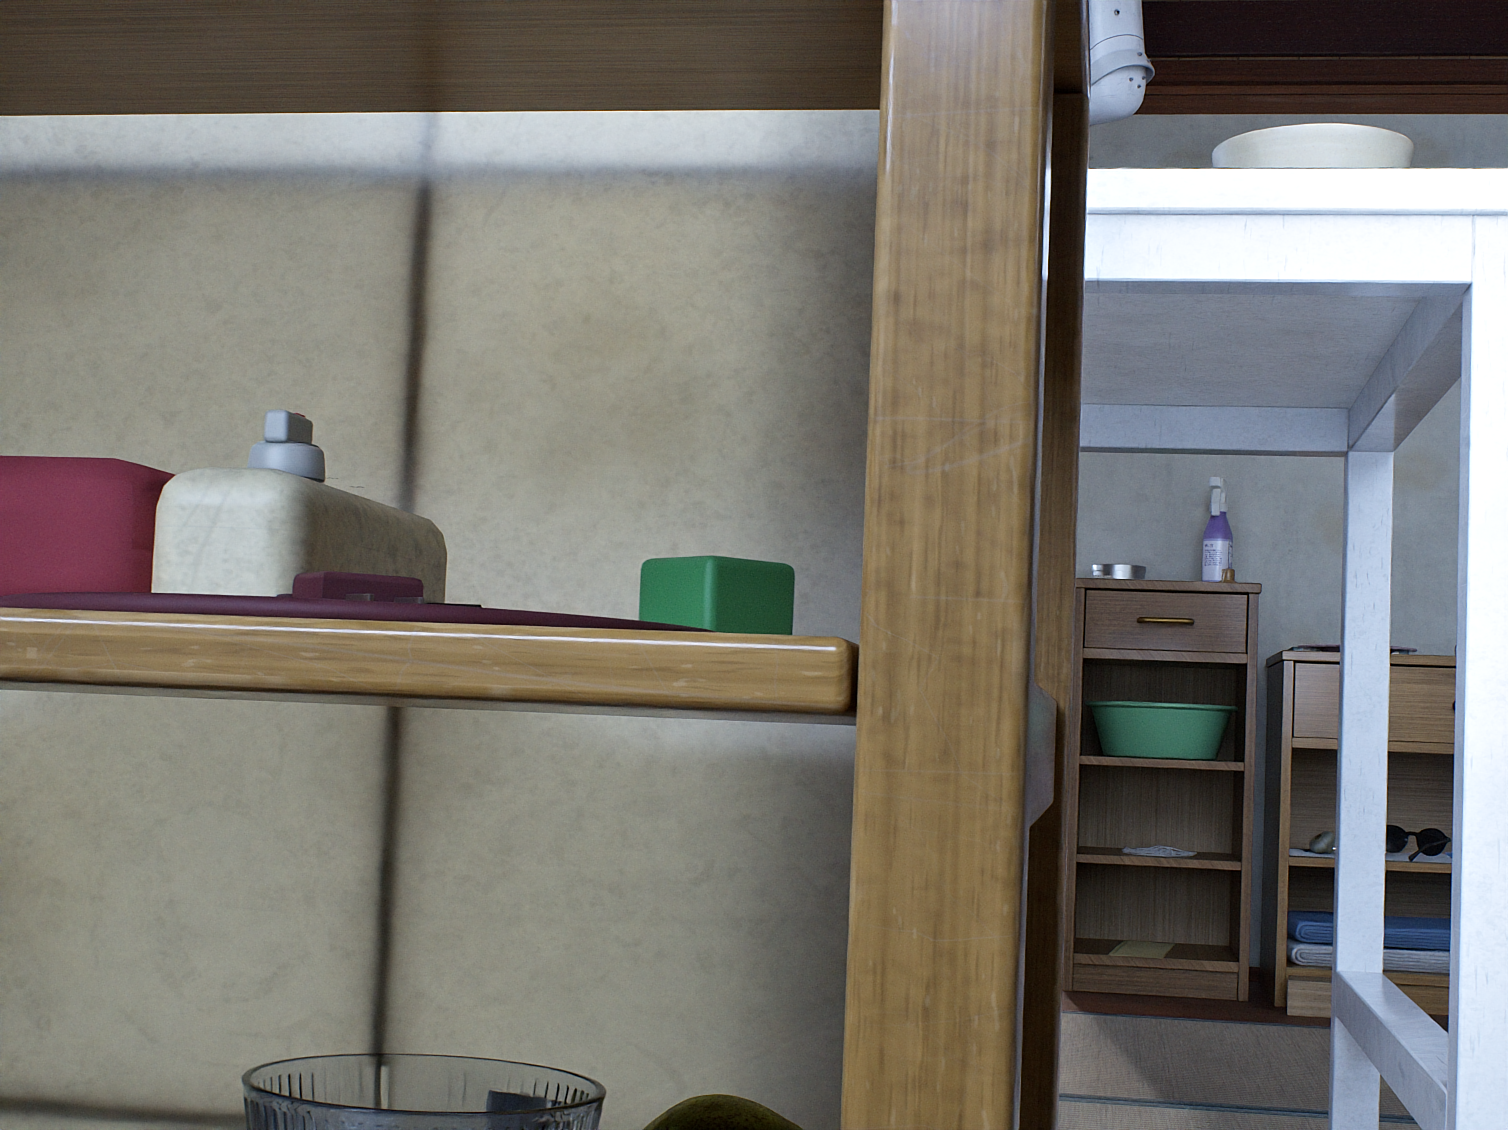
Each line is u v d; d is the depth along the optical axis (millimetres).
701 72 804
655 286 917
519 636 388
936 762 374
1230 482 4247
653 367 914
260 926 923
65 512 678
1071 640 789
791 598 737
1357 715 2211
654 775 900
